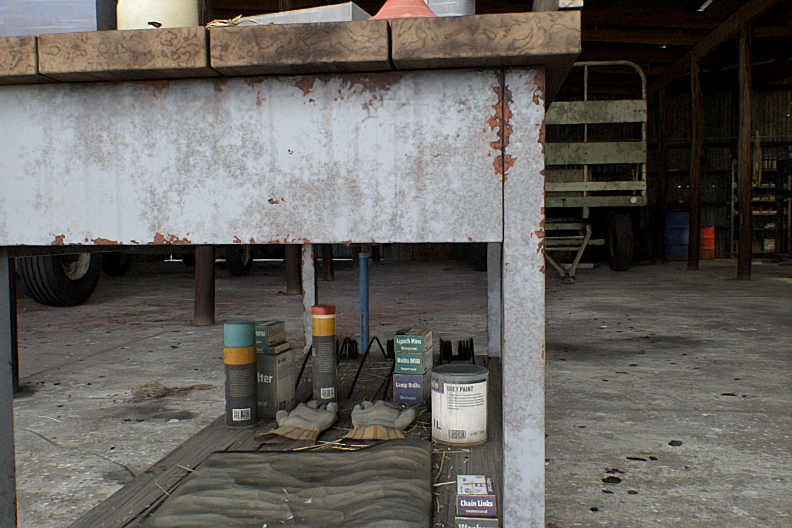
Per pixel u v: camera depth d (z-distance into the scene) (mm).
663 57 10285
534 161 663
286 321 4562
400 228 682
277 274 9432
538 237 666
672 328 4081
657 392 2510
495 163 668
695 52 9249
